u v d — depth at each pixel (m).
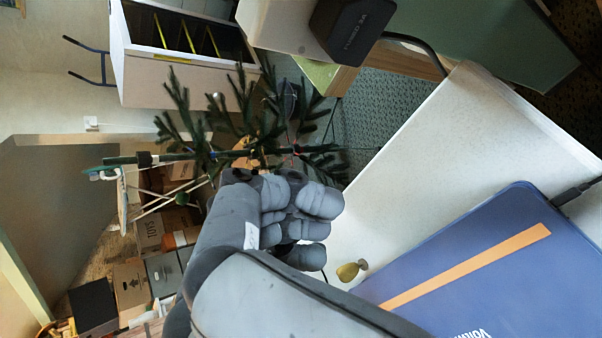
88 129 2.198
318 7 0.174
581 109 0.754
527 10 0.374
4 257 2.156
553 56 0.560
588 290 0.235
